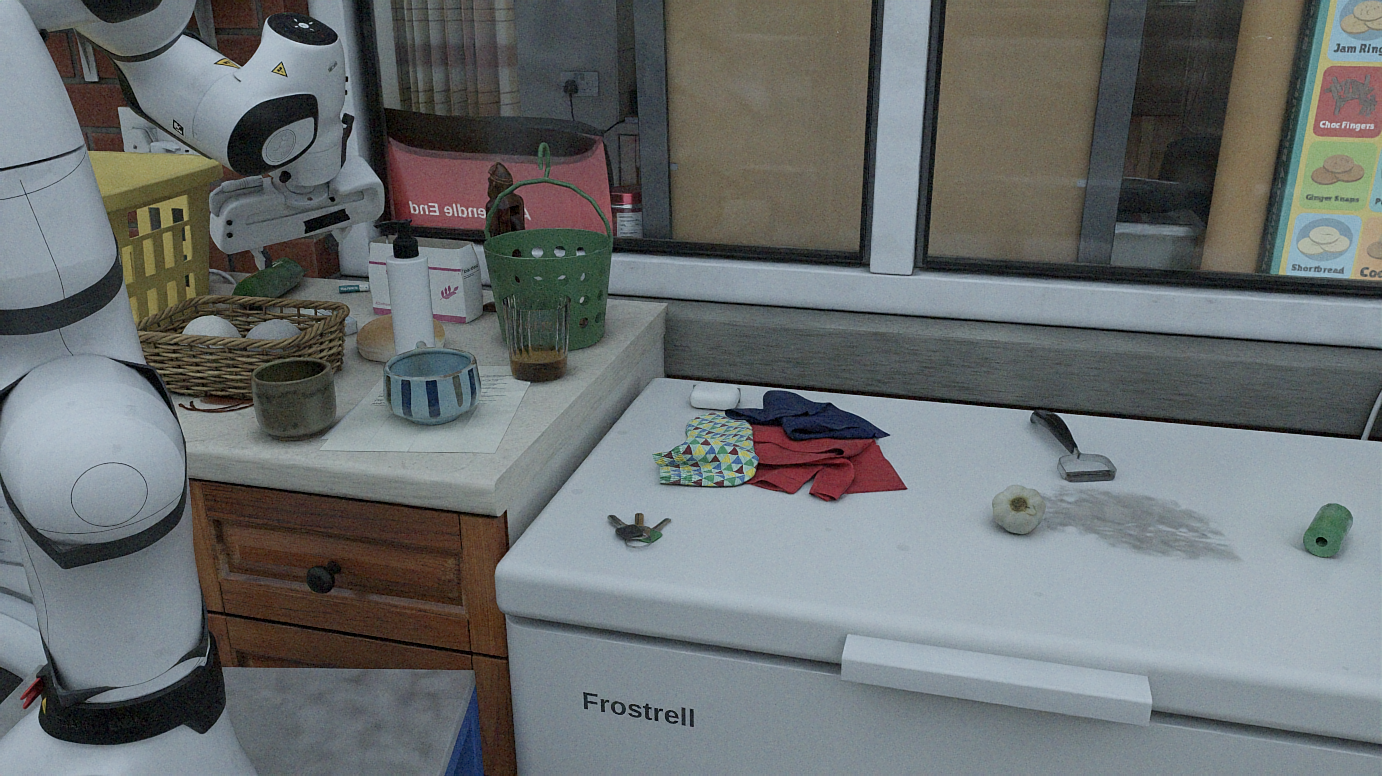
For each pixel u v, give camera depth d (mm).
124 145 1690
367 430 1157
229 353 1204
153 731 819
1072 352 1444
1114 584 979
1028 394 1479
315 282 1698
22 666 1268
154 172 1481
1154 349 1422
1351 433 1390
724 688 1000
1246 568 1003
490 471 1064
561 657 1036
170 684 824
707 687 1004
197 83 1087
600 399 1326
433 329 1292
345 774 936
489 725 1160
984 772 960
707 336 1569
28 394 722
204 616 860
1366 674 854
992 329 1502
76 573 745
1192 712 887
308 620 1175
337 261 1764
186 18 917
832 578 991
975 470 1199
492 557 1084
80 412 689
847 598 960
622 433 1298
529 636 1037
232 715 1010
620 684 1029
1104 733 917
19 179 674
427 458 1092
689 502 1132
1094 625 919
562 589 1003
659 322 1548
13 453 688
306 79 1126
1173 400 1432
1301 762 880
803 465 1196
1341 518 1032
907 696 953
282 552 1154
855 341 1515
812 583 983
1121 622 923
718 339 1566
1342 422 1388
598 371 1322
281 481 1107
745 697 997
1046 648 901
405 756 957
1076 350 1442
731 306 1609
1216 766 901
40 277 696
